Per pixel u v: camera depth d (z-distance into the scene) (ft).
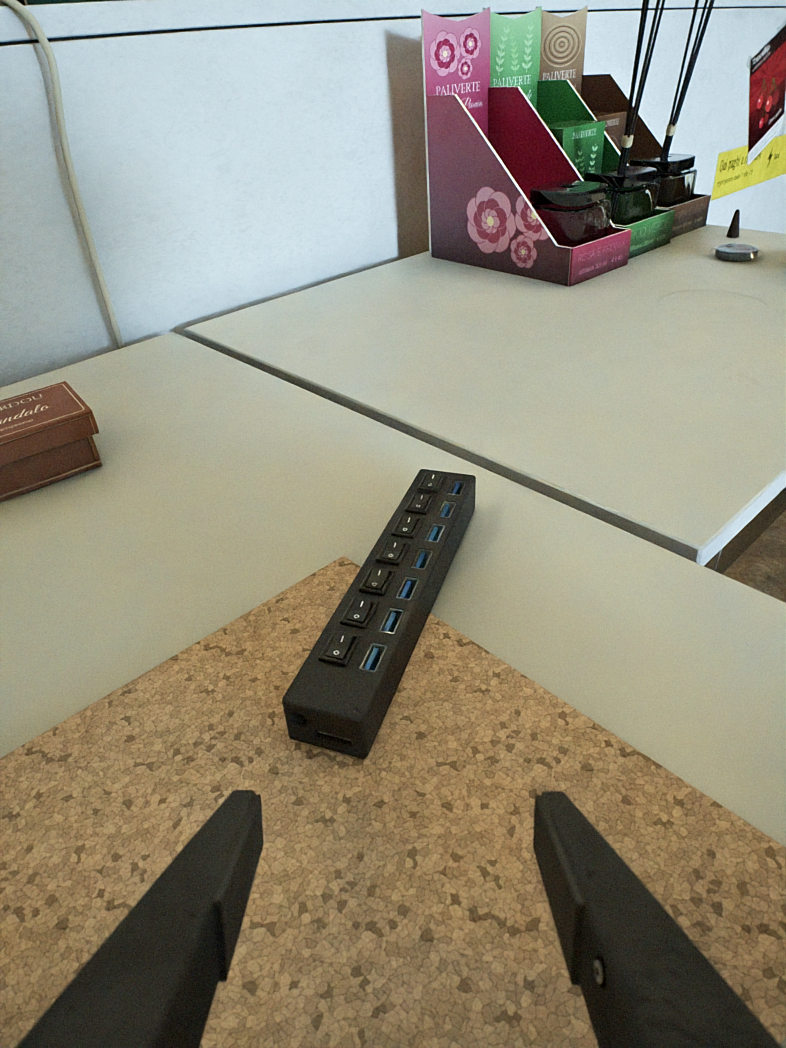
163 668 0.899
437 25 2.197
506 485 1.226
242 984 0.579
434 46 2.222
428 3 2.386
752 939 0.576
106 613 1.018
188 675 0.885
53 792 0.752
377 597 0.885
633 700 0.813
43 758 0.792
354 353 1.816
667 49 3.413
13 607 1.046
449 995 0.561
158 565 1.107
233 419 1.538
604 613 0.939
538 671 0.863
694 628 0.902
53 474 1.350
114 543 1.169
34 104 1.726
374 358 1.776
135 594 1.050
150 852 0.686
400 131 2.522
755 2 3.796
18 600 1.059
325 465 1.335
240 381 1.718
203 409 1.595
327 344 1.888
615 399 1.478
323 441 1.418
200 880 0.304
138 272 2.078
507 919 0.608
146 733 0.812
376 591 0.888
